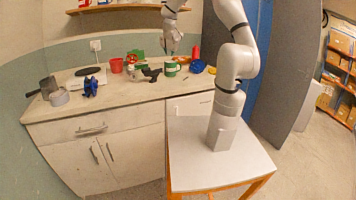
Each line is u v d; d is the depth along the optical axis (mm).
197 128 532
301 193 755
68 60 855
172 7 565
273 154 1323
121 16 911
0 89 241
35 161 420
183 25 1172
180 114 815
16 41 339
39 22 565
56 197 464
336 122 1701
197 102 836
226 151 423
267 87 1468
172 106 762
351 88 1313
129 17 943
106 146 625
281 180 981
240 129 525
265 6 931
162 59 1217
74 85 628
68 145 562
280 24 1100
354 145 899
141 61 1042
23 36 400
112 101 573
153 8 888
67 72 875
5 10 169
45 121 458
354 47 979
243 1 811
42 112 439
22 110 413
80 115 542
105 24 883
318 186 721
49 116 446
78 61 901
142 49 1111
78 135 572
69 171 619
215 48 1162
